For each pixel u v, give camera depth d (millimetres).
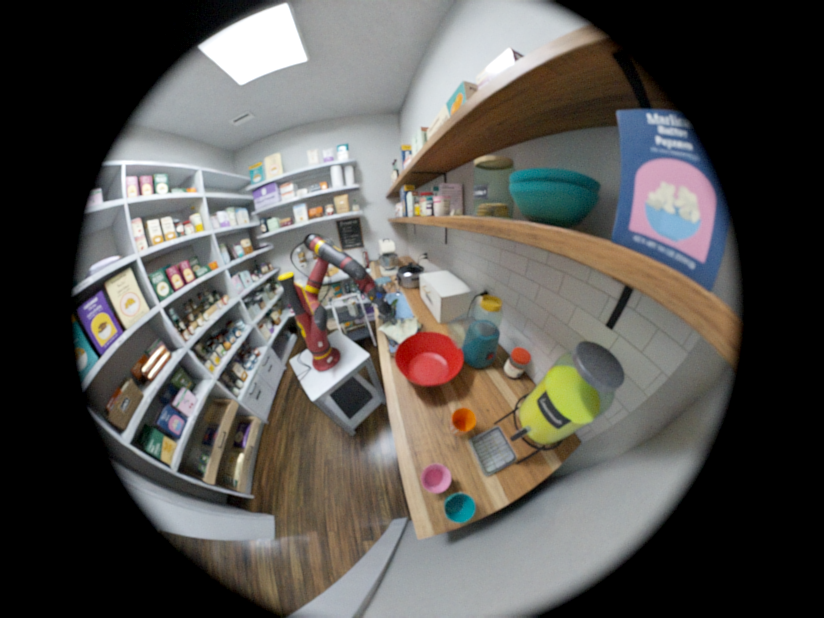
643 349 139
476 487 268
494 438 380
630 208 69
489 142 381
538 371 501
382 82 712
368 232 2092
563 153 227
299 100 674
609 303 234
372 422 1198
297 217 1540
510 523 187
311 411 1256
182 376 467
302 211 1520
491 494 241
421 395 558
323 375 847
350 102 942
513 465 295
